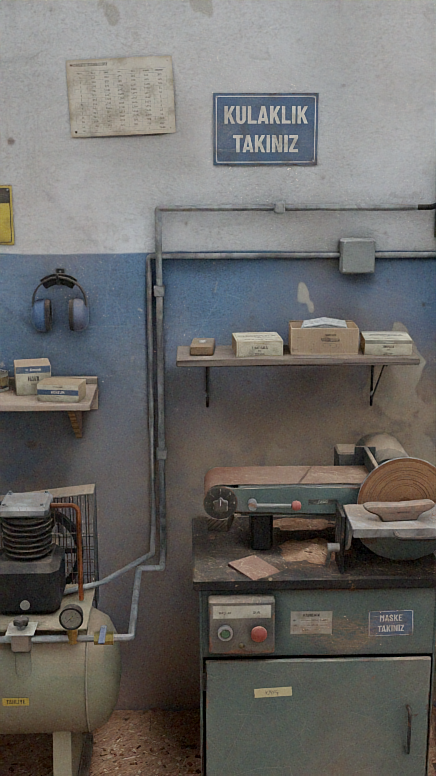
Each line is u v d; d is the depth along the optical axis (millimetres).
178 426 3161
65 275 2995
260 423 3166
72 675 2735
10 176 2971
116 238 3022
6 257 3025
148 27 2887
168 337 3095
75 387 2874
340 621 2717
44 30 2881
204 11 2881
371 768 2802
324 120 2961
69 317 2994
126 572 3268
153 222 3014
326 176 2998
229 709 2748
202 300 3072
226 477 2807
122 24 2883
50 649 2757
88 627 2802
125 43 2896
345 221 3030
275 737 2772
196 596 3294
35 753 3146
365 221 3032
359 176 3001
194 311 3079
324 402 3156
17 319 3069
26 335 3081
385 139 2978
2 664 2737
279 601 2699
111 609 3296
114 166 2973
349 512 2661
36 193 2985
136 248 3030
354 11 2894
